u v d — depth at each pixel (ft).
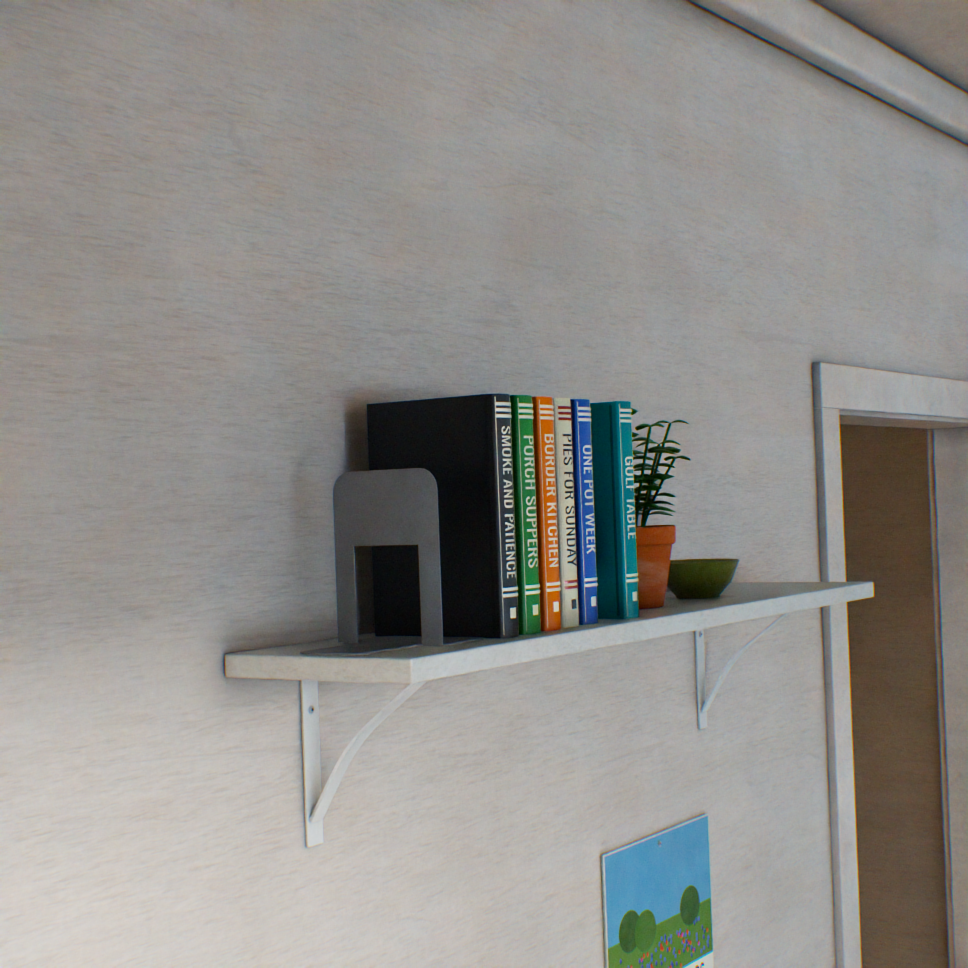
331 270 5.501
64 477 4.499
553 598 5.403
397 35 5.864
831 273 9.203
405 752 5.738
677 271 7.623
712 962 7.607
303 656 4.808
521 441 5.282
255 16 5.231
